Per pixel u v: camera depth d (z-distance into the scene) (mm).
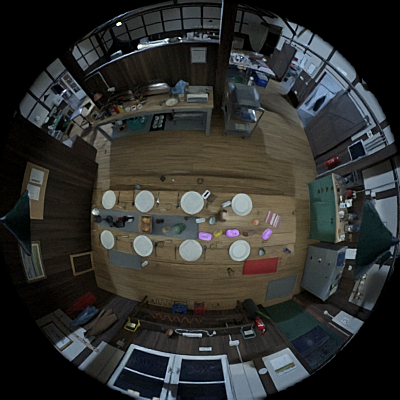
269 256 1439
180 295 2083
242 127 2206
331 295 1066
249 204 1505
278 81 2825
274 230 1478
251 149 2413
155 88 1391
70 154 1463
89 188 2195
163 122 2282
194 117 2052
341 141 1290
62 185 1389
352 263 952
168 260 1733
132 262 1693
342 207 1297
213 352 893
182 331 1261
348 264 1059
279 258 1715
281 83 2833
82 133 2574
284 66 1986
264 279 2103
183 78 1522
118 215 1510
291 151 2422
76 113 1882
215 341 1136
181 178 1869
